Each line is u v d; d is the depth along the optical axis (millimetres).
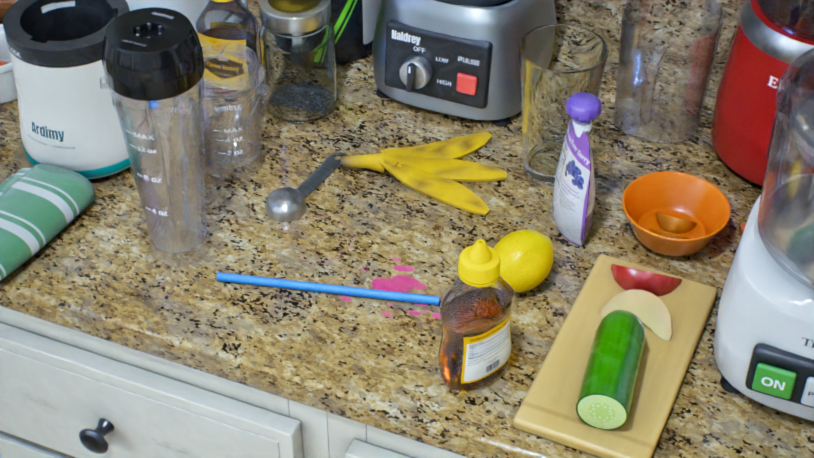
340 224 1301
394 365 1158
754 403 1125
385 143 1401
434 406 1122
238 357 1164
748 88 1290
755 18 1266
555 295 1225
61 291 1228
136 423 1257
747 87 1291
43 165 1316
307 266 1255
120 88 1113
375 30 1434
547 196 1335
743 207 1322
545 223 1303
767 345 1067
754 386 1079
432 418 1112
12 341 1259
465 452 1114
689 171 1366
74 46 1249
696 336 1169
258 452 1206
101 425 1271
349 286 1234
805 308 1038
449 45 1370
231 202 1326
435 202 1327
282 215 1298
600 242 1282
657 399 1113
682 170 1367
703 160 1380
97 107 1295
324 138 1407
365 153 1388
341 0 1455
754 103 1290
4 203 1269
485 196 1334
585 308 1195
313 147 1395
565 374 1134
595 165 1373
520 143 1402
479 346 1099
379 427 1139
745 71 1289
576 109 1196
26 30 1307
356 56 1512
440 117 1437
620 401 1061
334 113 1442
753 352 1069
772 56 1252
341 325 1195
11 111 1443
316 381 1143
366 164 1353
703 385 1141
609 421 1079
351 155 1385
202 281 1238
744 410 1119
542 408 1105
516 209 1319
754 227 1103
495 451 1098
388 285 1234
